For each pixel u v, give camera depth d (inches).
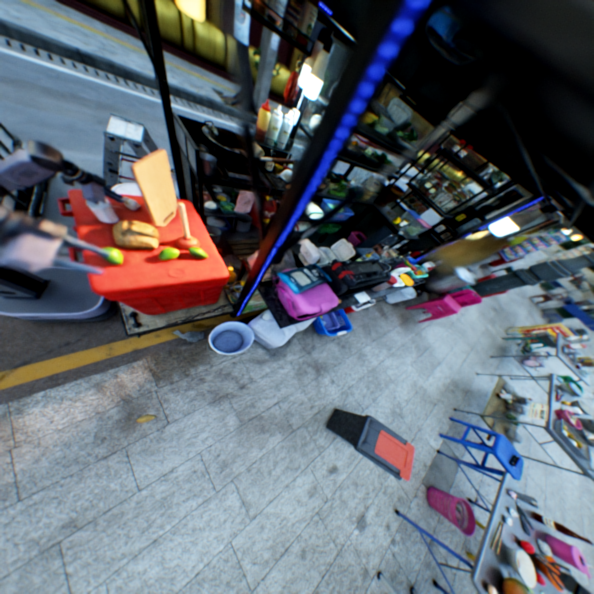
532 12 5.62
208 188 63.51
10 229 11.93
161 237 31.84
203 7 29.06
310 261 38.57
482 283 107.63
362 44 8.37
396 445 45.37
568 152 13.64
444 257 15.40
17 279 35.35
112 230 28.95
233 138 49.28
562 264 82.93
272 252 22.68
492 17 6.18
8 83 79.45
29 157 20.50
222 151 44.01
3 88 76.95
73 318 42.77
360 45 8.45
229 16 7.18
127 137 49.98
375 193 82.38
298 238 20.21
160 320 43.42
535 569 42.49
